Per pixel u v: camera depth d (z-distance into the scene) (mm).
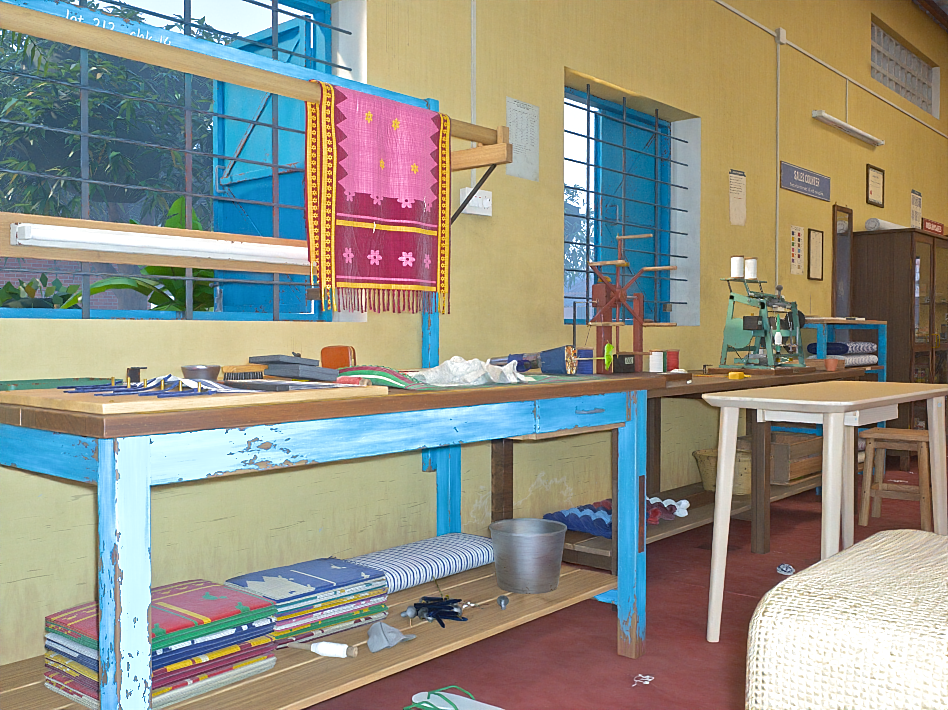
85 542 2310
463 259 3367
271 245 2628
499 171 3516
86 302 2386
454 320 3335
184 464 1560
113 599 1463
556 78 3784
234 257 2536
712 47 4818
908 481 5812
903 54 7506
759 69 5256
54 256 2201
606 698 2364
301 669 1985
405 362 3150
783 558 3830
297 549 2812
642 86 4295
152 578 2449
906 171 7358
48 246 2153
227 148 3467
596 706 2313
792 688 730
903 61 7507
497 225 3511
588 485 4003
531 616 2380
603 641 2800
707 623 2815
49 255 2192
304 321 3033
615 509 3091
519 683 2465
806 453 4573
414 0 3158
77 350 2287
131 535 1473
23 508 2194
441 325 3283
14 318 2172
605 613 3079
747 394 2820
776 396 2732
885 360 5874
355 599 2256
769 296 4343
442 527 3126
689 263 4787
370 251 2586
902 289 6218
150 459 1513
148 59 2077
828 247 6103
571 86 4143
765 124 5328
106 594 1477
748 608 3136
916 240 6214
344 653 2046
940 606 720
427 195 2728
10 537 2172
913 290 6177
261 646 1960
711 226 4838
